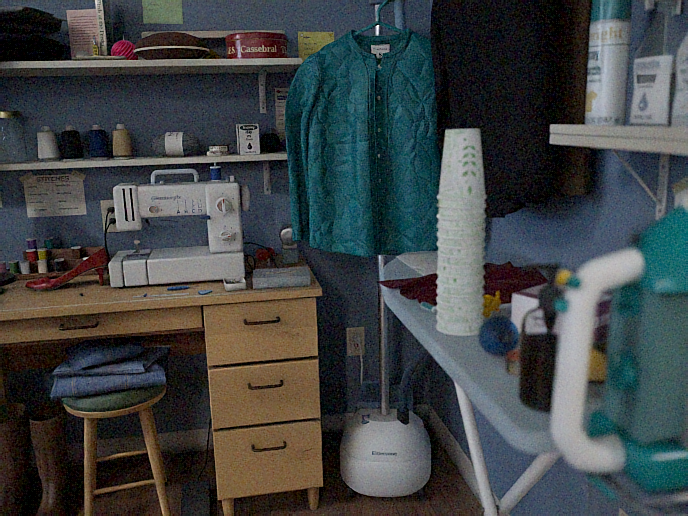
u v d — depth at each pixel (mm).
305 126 1814
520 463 1794
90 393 1841
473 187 1016
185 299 1807
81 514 2085
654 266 609
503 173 1419
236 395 1904
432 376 2551
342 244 1893
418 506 2078
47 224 2205
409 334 2539
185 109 2210
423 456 2089
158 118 2200
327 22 2236
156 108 2192
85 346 1953
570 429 644
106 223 2115
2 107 2104
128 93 2166
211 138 2245
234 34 1892
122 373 1881
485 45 1451
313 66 1790
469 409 1382
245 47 1888
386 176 1864
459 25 1589
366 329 2501
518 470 1810
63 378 1907
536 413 789
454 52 1614
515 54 1232
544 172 1264
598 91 1098
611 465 657
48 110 2131
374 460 2046
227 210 1940
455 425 2316
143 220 1981
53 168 2018
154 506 2117
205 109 2222
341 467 2142
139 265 1918
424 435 2145
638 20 1170
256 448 1951
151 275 1931
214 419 1907
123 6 2108
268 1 2187
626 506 1307
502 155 1413
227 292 1859
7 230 2185
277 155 2136
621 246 1266
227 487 1960
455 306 1055
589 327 624
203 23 2163
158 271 1932
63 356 2267
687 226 613
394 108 1806
